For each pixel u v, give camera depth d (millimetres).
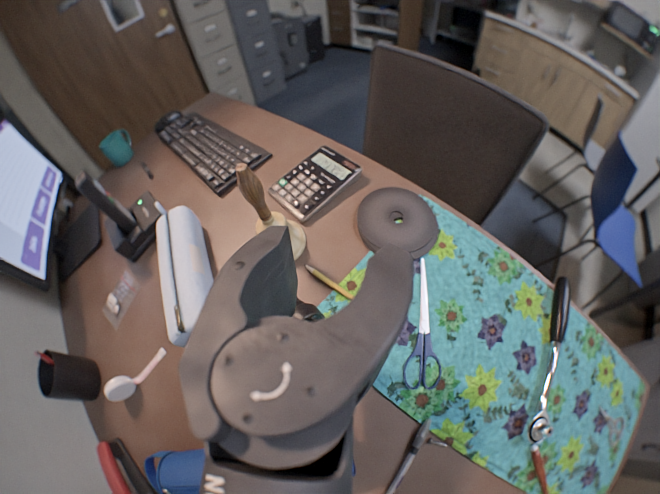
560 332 218
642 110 583
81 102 874
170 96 1399
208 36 1245
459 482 171
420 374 246
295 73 2244
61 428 150
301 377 72
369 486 187
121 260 377
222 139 501
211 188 424
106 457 157
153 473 175
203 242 353
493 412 208
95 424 213
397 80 449
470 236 335
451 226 347
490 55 1511
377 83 497
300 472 73
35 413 122
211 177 424
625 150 371
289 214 389
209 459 60
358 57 2527
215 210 410
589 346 213
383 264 118
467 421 210
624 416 125
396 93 474
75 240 409
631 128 752
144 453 202
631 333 658
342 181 386
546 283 283
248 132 527
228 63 1527
